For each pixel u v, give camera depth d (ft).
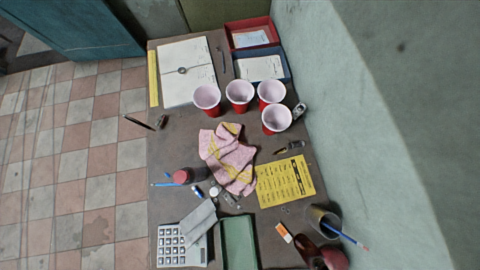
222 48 2.057
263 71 1.927
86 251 3.498
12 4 3.069
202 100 1.609
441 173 0.582
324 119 1.367
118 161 4.085
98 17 3.618
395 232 0.837
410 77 0.634
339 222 1.217
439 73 0.532
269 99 1.790
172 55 1.980
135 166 4.046
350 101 1.018
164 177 1.597
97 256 3.470
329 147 1.369
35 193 3.863
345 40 0.951
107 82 4.783
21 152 4.175
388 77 0.731
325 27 1.108
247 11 2.088
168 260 1.335
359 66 0.889
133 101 4.582
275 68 1.939
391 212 0.846
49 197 3.835
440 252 0.619
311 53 1.363
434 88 0.557
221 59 2.006
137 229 3.631
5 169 4.042
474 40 0.424
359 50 0.865
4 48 5.308
